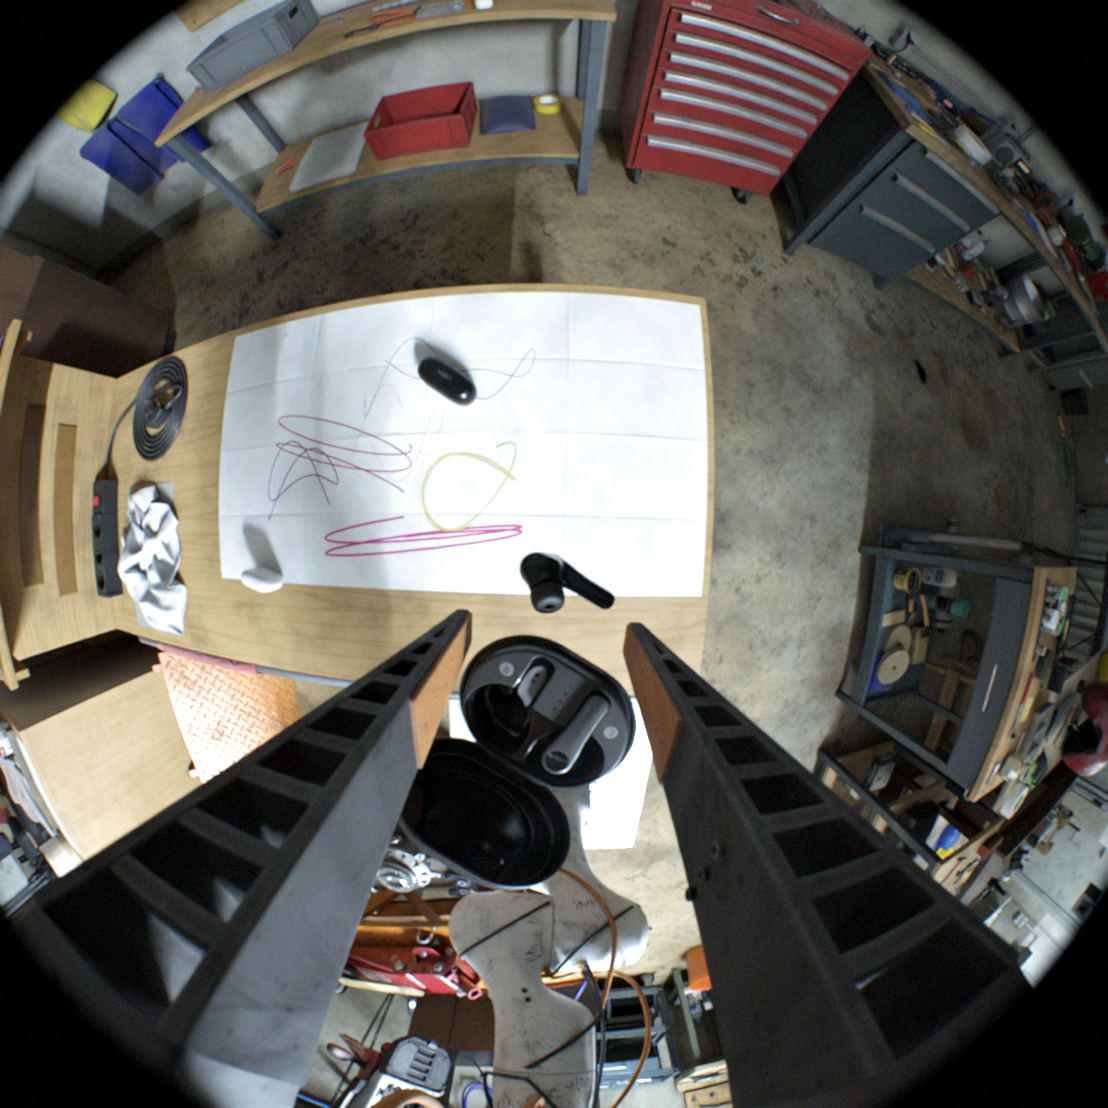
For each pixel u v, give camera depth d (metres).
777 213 1.122
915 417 1.201
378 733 0.052
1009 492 1.209
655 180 1.127
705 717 0.068
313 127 0.855
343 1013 1.174
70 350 0.608
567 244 1.175
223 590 0.459
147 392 0.423
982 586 1.270
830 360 1.195
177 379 0.421
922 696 1.103
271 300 1.202
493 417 0.431
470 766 0.112
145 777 0.741
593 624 0.454
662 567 0.445
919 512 1.245
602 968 0.287
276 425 0.435
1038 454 1.166
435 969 0.741
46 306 0.406
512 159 0.961
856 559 1.273
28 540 0.263
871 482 1.240
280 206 0.977
